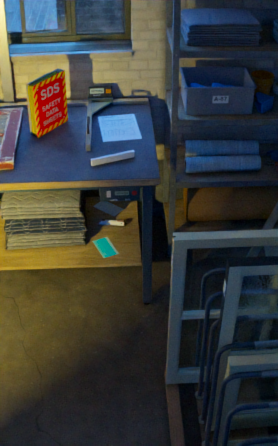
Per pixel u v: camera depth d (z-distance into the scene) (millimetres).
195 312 2778
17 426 2946
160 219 4311
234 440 2724
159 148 4042
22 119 3593
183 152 3944
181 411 2964
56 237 3685
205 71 3623
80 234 3687
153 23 3553
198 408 2983
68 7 3625
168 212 4134
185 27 3280
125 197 3139
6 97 3726
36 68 3683
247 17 3288
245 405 2167
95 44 3709
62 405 3055
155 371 3235
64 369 3246
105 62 3682
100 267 3909
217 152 3831
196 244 2473
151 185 3160
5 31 3483
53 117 3469
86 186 3091
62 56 3623
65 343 3395
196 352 3070
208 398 2725
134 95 3817
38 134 3411
